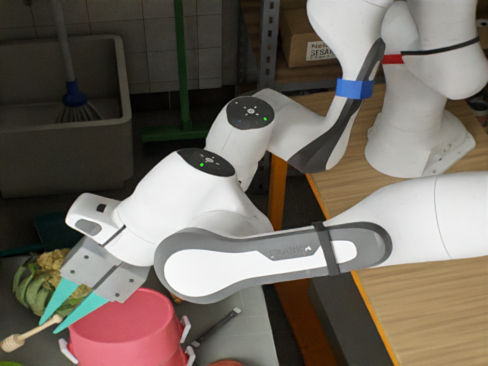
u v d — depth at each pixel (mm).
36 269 1648
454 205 1066
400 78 1831
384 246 1070
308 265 1086
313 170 1536
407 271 1843
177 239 1115
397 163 1977
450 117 2004
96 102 3125
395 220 1077
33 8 2825
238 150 1469
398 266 1851
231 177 1184
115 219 1226
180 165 1169
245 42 3034
